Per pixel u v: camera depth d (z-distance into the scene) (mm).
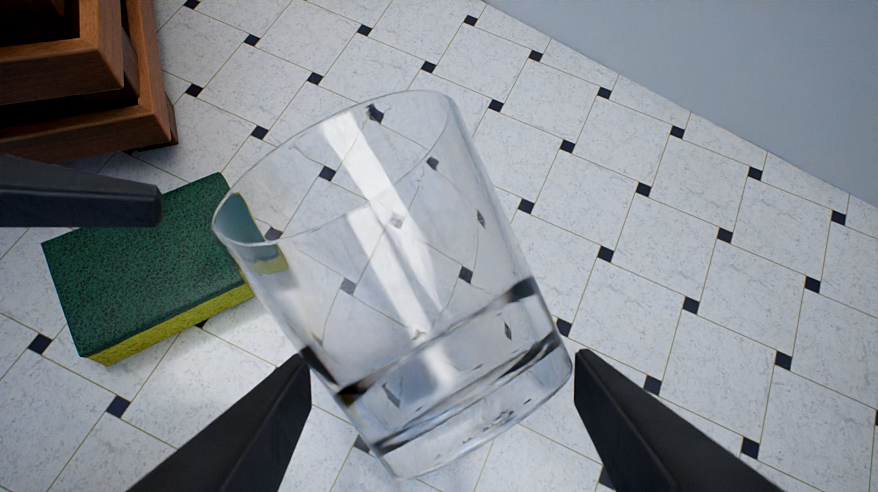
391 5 441
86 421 296
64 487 283
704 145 402
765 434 317
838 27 317
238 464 108
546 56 429
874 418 325
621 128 404
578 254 358
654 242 365
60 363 308
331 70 409
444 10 443
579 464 303
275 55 411
